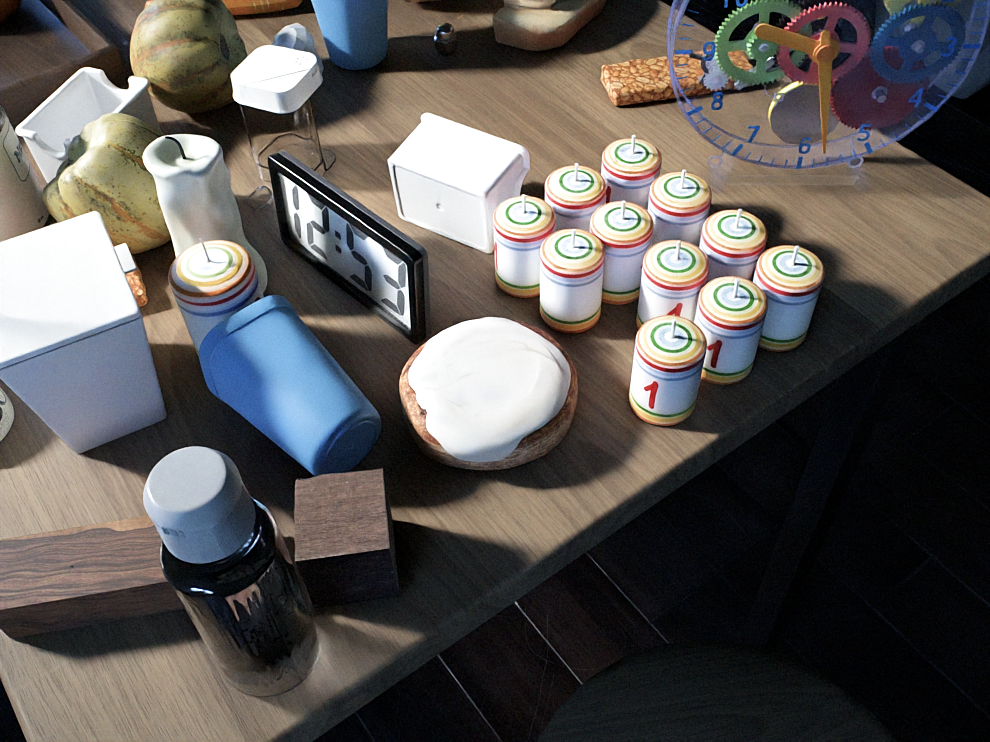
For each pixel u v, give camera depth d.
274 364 0.546
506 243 0.617
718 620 1.313
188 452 0.382
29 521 0.552
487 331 0.590
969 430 1.500
